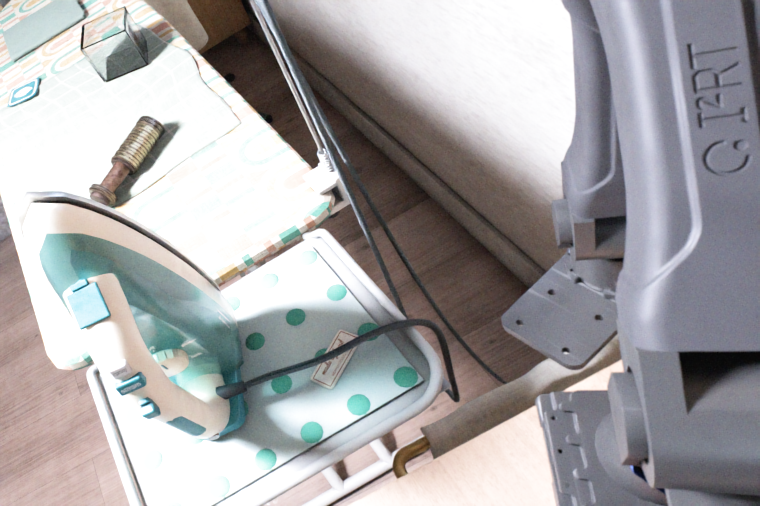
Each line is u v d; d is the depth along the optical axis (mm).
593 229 440
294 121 2131
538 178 1114
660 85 231
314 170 739
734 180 222
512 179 1214
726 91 221
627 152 260
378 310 625
